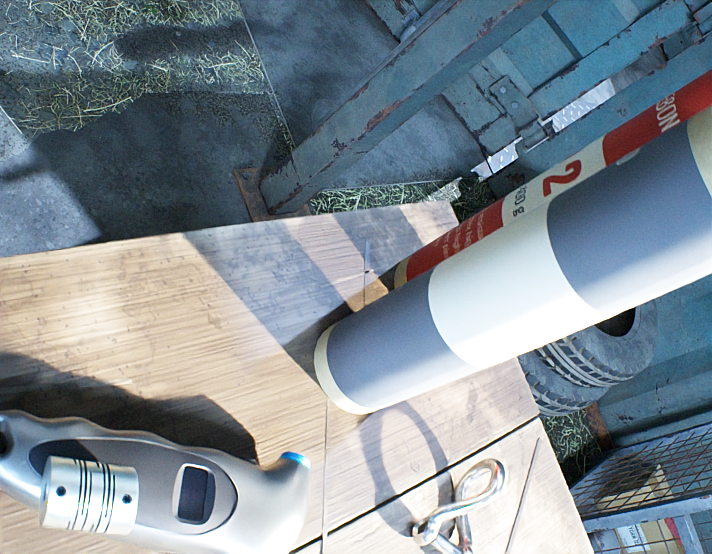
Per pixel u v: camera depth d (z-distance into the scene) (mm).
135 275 314
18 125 1211
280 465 298
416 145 1975
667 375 1818
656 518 1212
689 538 1166
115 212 1281
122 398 287
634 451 1813
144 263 320
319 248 395
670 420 1831
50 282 286
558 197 258
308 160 1385
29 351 269
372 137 1298
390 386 329
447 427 403
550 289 252
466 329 283
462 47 1074
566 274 245
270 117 1647
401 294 317
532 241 256
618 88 3275
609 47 1784
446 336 292
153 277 320
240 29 1712
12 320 269
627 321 1684
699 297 1710
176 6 1601
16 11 1302
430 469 381
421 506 367
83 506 215
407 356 310
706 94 272
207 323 329
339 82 1869
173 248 333
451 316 287
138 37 1488
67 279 292
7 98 1215
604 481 1764
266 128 1623
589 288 243
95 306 296
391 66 1187
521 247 260
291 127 1679
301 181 1410
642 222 220
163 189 1372
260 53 1715
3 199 1141
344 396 351
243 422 320
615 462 1830
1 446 246
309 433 341
